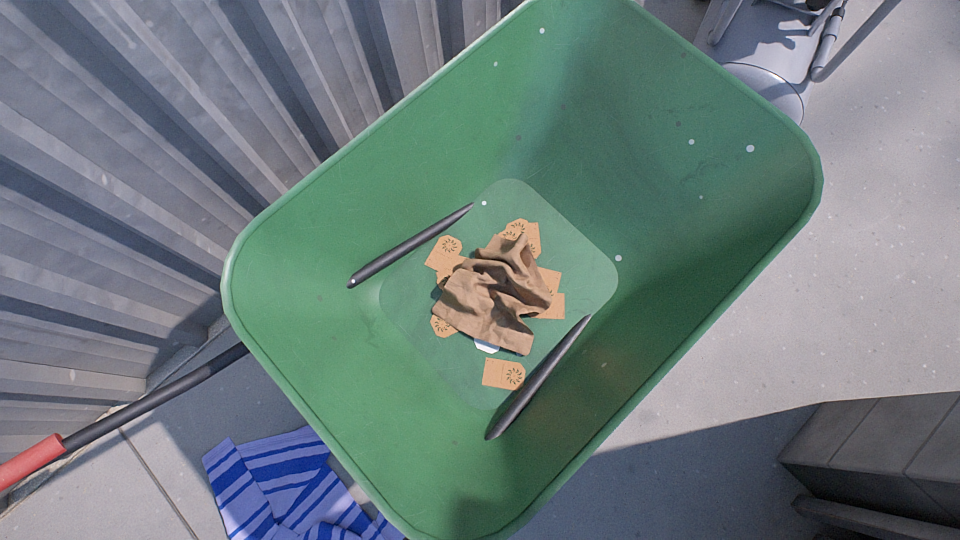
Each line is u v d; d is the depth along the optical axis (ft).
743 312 4.357
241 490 4.020
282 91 3.103
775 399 4.142
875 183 4.680
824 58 3.759
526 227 3.458
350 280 3.221
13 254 2.597
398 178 3.090
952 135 4.806
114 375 3.915
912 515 2.996
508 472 2.564
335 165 2.772
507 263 3.246
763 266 2.532
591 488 3.978
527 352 3.181
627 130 3.185
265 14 2.537
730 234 2.907
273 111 3.167
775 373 4.202
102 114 2.407
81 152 2.466
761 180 2.854
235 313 2.537
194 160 2.996
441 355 3.225
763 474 3.979
